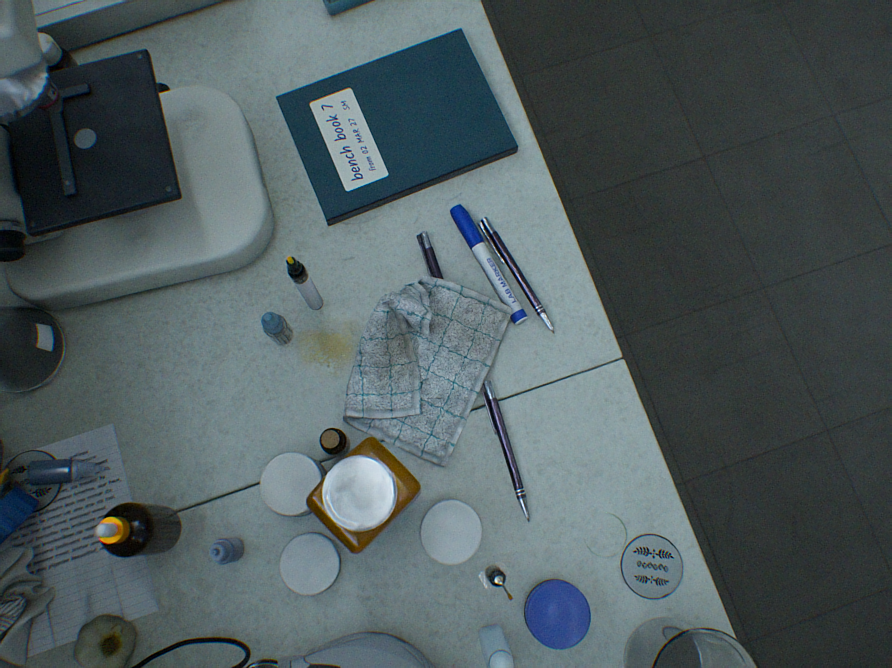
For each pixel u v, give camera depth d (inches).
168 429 29.35
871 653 61.30
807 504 63.85
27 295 28.31
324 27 33.34
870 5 74.65
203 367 29.90
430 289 29.96
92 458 29.03
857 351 66.85
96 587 27.99
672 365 66.36
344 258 30.98
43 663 27.43
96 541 28.35
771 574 62.56
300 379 29.85
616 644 27.81
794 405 65.71
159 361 29.94
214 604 27.95
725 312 67.49
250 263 30.88
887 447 65.00
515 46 73.15
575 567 28.40
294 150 32.01
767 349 66.79
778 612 61.90
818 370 66.43
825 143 71.28
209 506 28.72
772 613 61.88
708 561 62.73
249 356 30.03
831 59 73.26
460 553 26.72
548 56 72.95
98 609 27.82
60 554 28.23
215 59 32.92
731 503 63.79
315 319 30.39
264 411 29.55
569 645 26.07
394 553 28.43
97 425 29.35
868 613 61.98
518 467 29.19
